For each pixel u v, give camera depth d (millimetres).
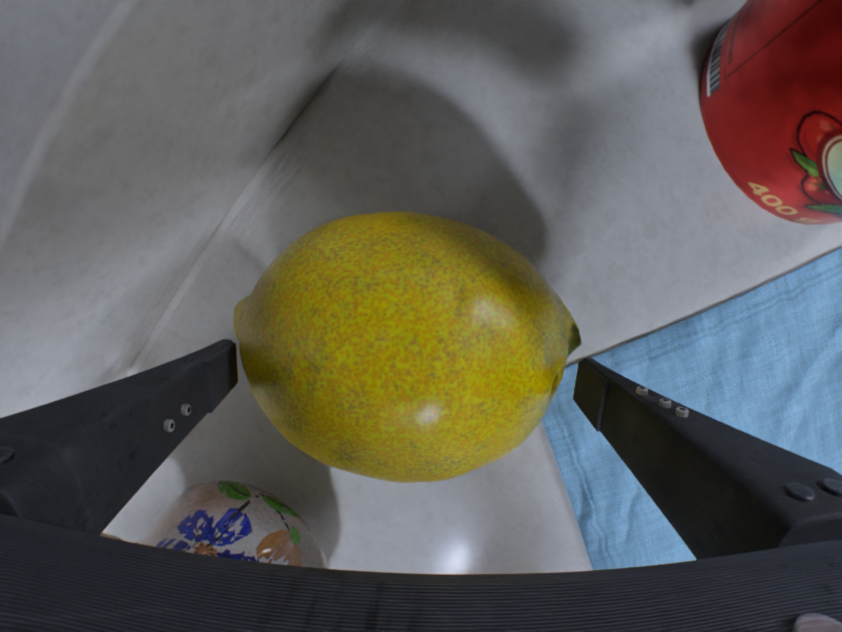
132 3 75
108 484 64
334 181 162
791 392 144
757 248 142
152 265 149
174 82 101
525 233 154
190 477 186
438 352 92
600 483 158
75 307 126
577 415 157
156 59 91
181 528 132
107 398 72
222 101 121
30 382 126
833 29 72
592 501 159
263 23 111
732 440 71
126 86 89
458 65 151
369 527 175
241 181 161
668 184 145
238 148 145
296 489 178
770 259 142
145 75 92
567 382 156
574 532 163
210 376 103
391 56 154
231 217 170
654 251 148
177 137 117
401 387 92
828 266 137
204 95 113
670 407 87
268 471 179
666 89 141
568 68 146
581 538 163
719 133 133
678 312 149
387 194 160
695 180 143
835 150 88
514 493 165
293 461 177
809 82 84
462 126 154
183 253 161
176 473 187
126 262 135
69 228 104
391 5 152
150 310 167
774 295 142
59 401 68
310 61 141
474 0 148
